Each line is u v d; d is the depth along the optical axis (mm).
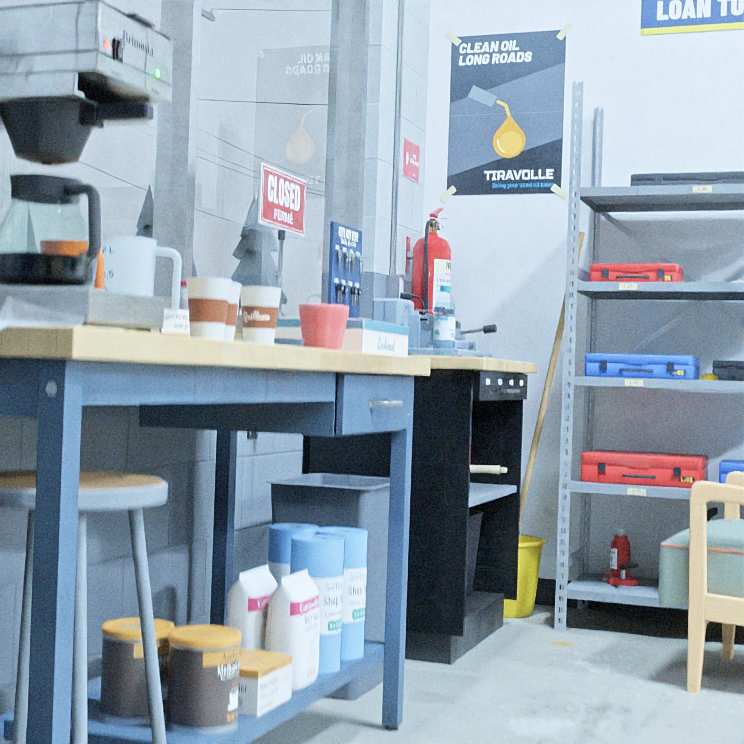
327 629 2591
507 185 4680
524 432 4642
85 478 1867
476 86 4729
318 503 3149
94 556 2674
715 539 3376
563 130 4613
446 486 3569
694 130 4448
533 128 4648
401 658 2885
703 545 3333
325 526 3144
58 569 1561
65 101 1777
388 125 4391
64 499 1568
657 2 4499
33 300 1718
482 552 4206
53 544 1564
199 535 3129
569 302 4145
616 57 4550
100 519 2692
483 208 4714
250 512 3408
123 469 2775
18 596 2421
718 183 4105
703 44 4443
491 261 4699
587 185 4578
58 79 1710
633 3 4533
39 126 1779
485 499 3779
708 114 4433
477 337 4712
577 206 4142
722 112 4416
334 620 2603
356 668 2715
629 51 4534
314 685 2489
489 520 4199
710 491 3325
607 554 4526
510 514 4175
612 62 4555
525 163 4657
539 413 4314
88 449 2639
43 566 1568
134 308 1800
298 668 2429
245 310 2284
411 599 3598
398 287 4404
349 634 2726
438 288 4533
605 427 4537
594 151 4544
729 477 3797
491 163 4702
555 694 3275
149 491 1781
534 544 4310
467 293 4729
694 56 4453
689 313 4418
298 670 2429
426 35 4776
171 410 2595
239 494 3340
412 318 4004
